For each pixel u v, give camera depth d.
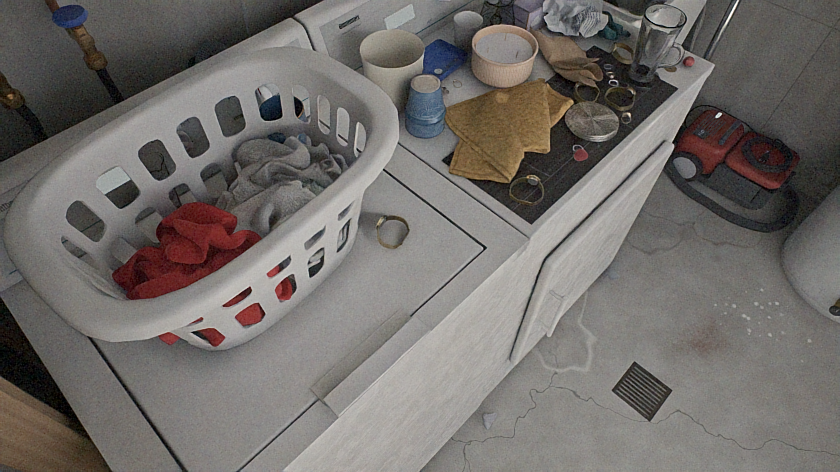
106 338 0.570
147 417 0.761
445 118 1.090
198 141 0.980
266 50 0.832
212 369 0.779
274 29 1.035
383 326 0.817
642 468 1.572
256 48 1.002
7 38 0.904
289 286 0.796
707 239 2.059
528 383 1.718
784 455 1.598
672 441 1.618
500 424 1.642
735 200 2.123
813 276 1.841
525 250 0.948
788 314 1.874
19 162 0.825
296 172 0.854
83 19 0.843
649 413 1.667
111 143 0.728
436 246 0.910
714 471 1.569
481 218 0.947
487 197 0.976
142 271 0.757
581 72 1.135
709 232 2.078
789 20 1.878
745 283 1.945
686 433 1.632
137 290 0.702
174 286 0.707
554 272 1.120
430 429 1.276
